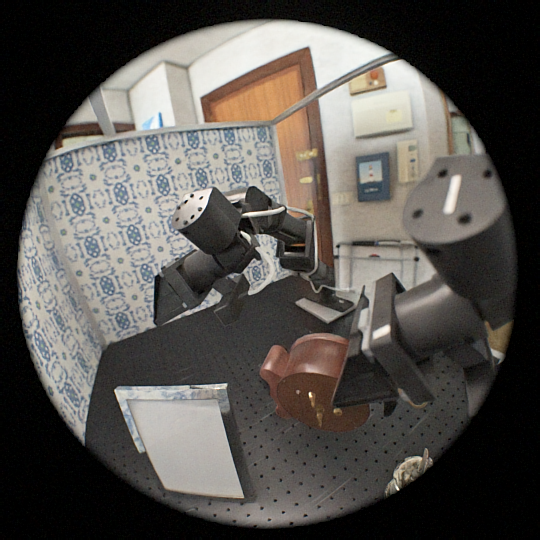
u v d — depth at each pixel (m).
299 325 0.760
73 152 0.639
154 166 0.784
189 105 1.738
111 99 1.628
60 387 0.437
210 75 1.601
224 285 0.349
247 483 0.296
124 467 0.369
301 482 0.327
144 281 0.862
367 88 1.133
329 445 0.379
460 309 0.132
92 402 0.551
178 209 0.276
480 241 0.082
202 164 0.865
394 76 1.062
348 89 1.218
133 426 0.301
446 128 1.204
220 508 0.297
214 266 0.319
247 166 0.956
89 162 0.675
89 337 0.731
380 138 1.248
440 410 0.383
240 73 1.487
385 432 0.377
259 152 0.966
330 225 1.601
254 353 0.665
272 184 1.034
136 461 0.386
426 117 1.079
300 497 0.303
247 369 0.608
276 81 1.399
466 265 0.096
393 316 0.164
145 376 0.638
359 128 1.226
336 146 1.393
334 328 0.710
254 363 0.625
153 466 0.311
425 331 0.151
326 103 1.313
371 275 1.608
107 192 0.729
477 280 0.100
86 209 0.707
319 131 1.389
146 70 1.521
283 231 0.444
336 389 0.198
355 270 1.656
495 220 0.075
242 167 0.947
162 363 0.687
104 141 0.668
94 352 0.728
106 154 0.696
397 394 0.178
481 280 0.098
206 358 0.680
